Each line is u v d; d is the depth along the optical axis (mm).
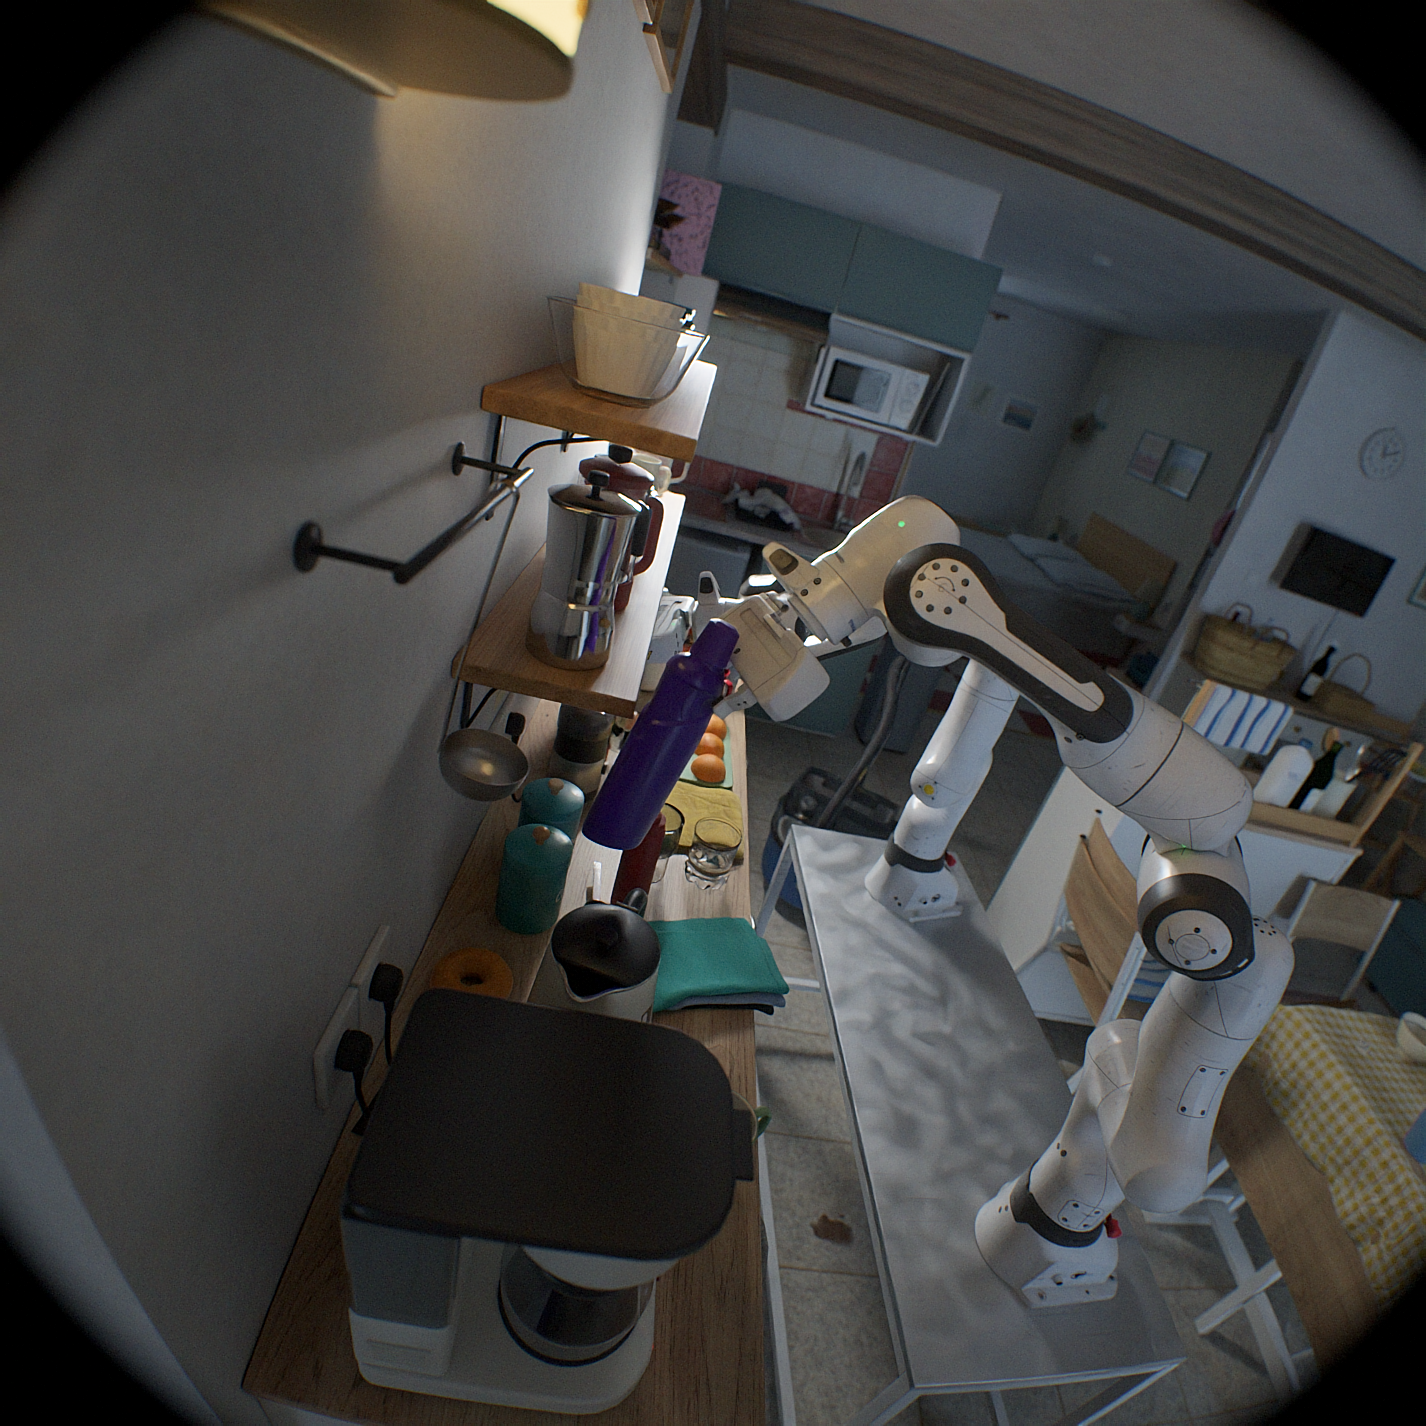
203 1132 442
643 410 800
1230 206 1991
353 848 647
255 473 360
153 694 318
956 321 3143
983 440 7656
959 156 2862
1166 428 5893
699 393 1078
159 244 246
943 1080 1286
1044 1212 950
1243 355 5078
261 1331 588
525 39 233
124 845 317
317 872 572
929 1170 1125
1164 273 3691
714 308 3040
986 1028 1417
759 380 3632
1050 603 5566
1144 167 1957
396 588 609
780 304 3145
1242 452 4942
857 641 1353
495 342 707
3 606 220
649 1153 514
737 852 1349
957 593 696
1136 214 2830
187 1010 401
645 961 808
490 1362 592
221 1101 464
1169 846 762
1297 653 3774
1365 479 3342
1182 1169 775
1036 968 2267
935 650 745
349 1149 758
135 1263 363
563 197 802
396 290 462
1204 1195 1838
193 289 274
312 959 597
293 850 516
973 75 1866
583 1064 562
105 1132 329
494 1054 549
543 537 1238
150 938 351
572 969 929
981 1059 1347
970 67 1857
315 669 489
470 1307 627
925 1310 934
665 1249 459
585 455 1490
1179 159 1941
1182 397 5744
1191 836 723
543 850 1049
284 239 325
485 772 787
